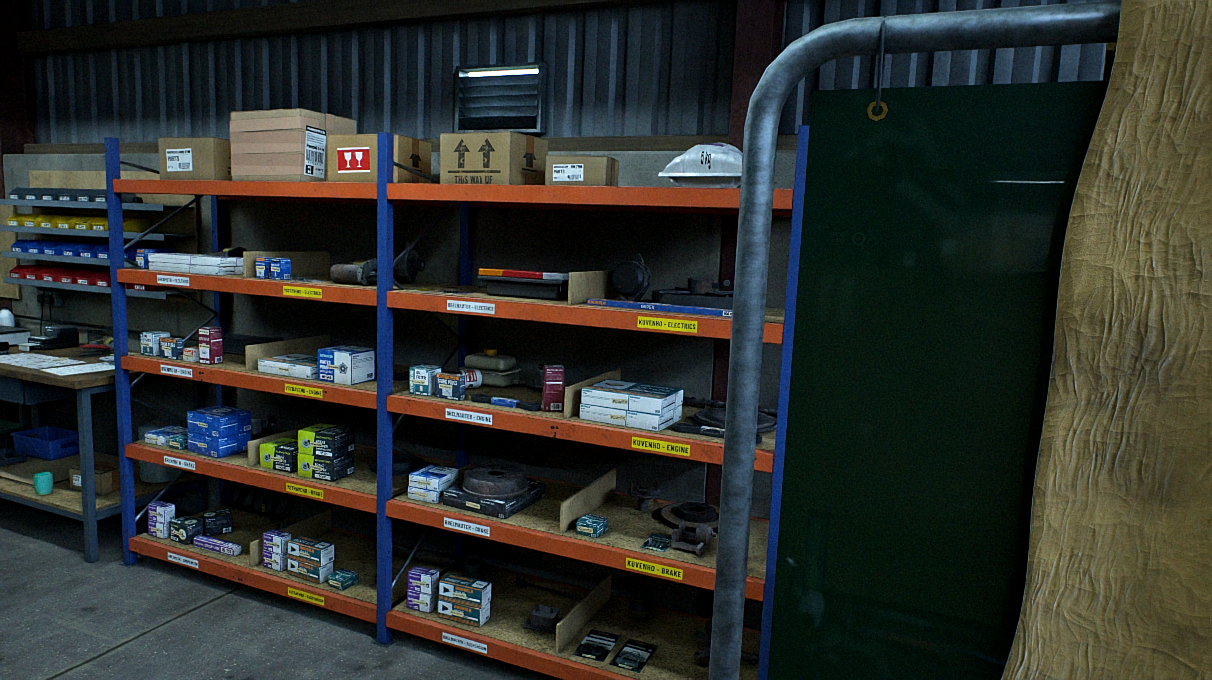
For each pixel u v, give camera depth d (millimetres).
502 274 2935
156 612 3207
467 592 2928
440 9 3439
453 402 2824
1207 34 424
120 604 3260
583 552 2625
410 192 2751
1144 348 457
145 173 4110
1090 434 474
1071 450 476
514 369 3191
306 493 3115
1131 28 434
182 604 3282
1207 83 431
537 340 3280
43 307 4626
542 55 3365
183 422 4235
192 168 3407
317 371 3152
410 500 2969
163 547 3521
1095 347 462
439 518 2857
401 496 3009
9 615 3132
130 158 4177
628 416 2566
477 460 3472
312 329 3784
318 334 3772
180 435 3555
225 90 4115
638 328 2454
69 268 4429
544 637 2875
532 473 3362
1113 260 454
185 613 3209
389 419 2926
